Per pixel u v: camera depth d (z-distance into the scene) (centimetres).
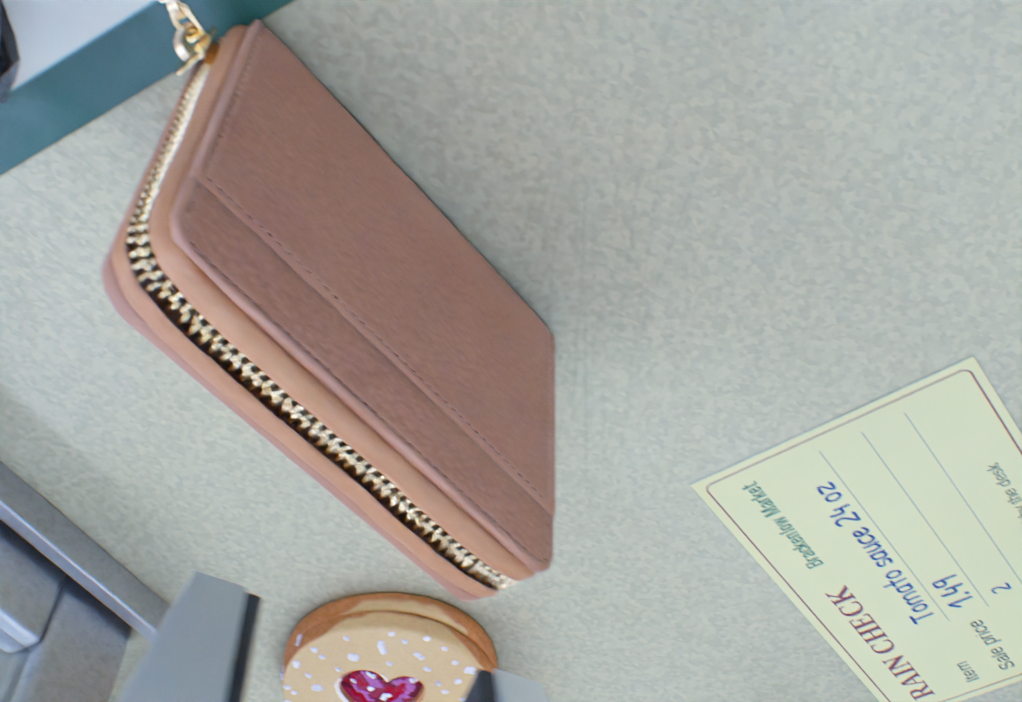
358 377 23.3
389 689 40.5
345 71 27.8
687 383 33.4
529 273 31.2
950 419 34.0
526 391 28.9
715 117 28.3
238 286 21.5
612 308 31.9
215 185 22.3
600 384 33.5
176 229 20.9
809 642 40.4
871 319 31.9
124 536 38.0
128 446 35.5
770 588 38.7
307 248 23.8
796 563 37.9
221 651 12.0
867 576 38.2
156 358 33.4
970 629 39.7
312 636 38.9
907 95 27.8
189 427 35.0
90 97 28.3
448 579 25.8
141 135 29.0
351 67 27.7
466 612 39.9
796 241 30.4
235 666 12.1
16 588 35.9
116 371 33.7
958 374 32.9
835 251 30.6
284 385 22.3
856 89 27.8
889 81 27.6
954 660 40.7
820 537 37.1
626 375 33.3
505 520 25.4
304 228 24.0
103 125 28.9
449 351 26.6
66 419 34.9
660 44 27.2
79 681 36.6
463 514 24.7
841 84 27.7
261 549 38.2
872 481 35.6
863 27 26.8
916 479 35.5
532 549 25.8
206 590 13.0
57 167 29.6
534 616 39.9
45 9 27.0
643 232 30.4
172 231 21.0
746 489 35.9
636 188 29.6
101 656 37.8
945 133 28.4
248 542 38.0
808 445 34.7
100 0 26.8
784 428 34.4
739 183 29.4
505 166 29.3
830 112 28.1
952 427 34.1
